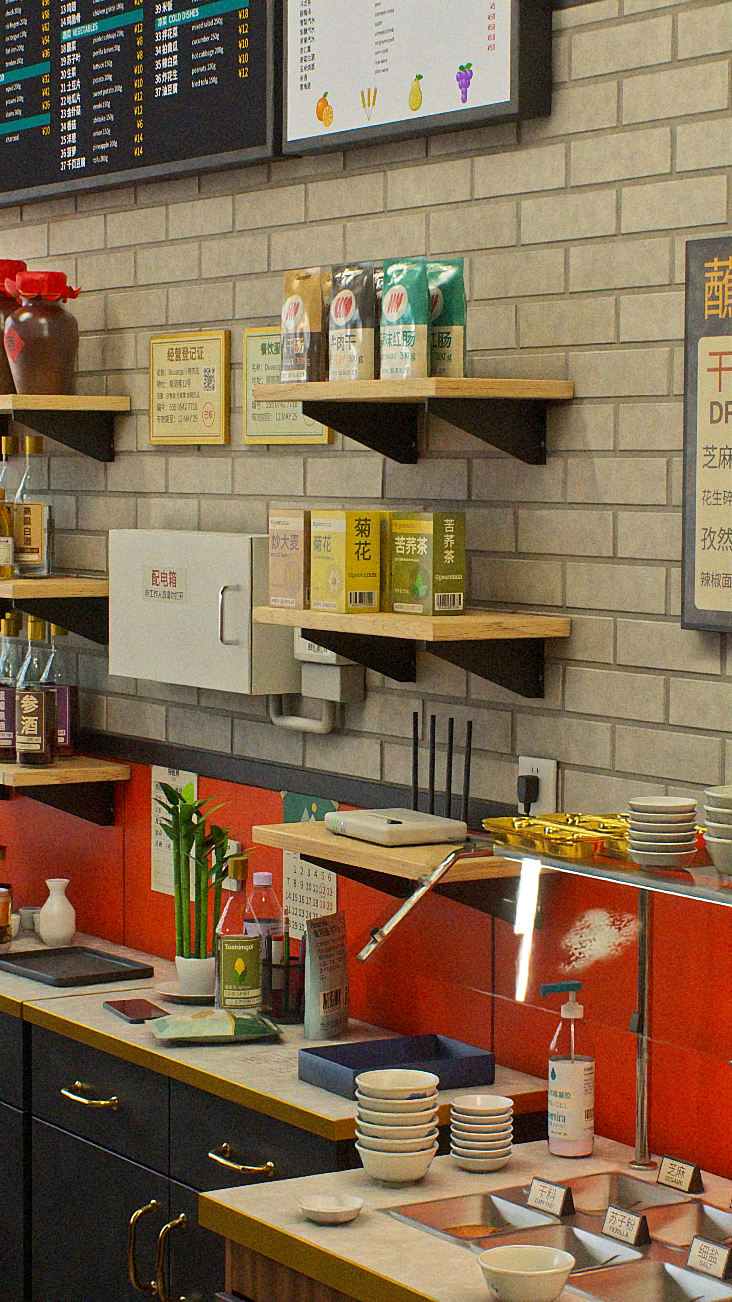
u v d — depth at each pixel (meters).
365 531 4.154
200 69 4.792
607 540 3.972
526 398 4.009
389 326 4.025
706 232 3.772
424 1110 3.697
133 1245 4.331
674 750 3.860
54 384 5.172
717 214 3.748
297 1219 3.552
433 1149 3.706
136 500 5.172
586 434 4.006
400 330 3.998
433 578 4.080
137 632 4.947
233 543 4.651
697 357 3.749
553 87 4.052
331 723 4.575
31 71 5.342
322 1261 3.421
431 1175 3.775
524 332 4.126
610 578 3.969
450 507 4.304
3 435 5.627
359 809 4.550
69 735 5.282
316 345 4.217
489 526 4.216
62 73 5.233
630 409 3.919
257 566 4.620
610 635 3.973
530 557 4.135
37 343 5.140
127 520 5.199
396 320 4.005
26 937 5.345
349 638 4.342
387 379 4.003
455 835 4.165
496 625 3.979
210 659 4.729
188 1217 4.262
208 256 4.912
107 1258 4.495
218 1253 4.186
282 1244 3.501
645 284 3.882
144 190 5.104
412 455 4.381
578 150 4.002
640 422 3.901
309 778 4.671
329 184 4.569
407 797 4.421
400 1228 3.513
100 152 5.113
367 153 4.469
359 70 4.369
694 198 3.787
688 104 3.792
